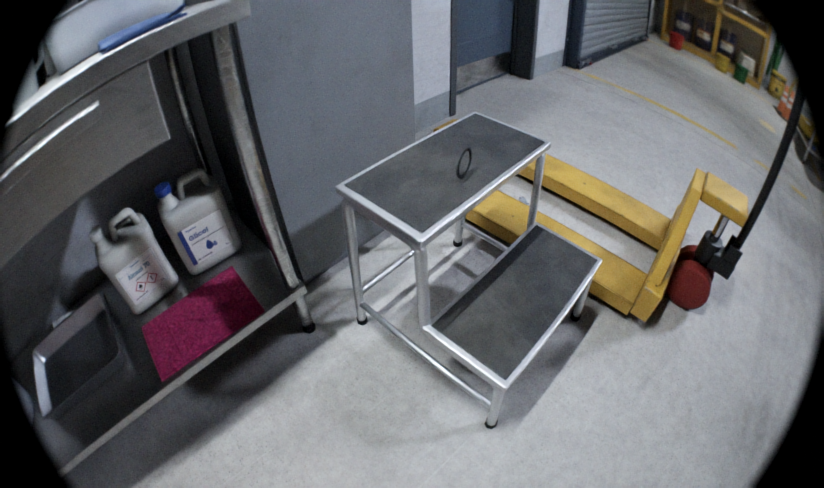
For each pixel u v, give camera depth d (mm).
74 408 636
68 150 373
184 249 913
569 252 948
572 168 1516
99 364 749
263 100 755
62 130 331
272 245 839
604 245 1308
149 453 765
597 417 857
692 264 991
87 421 620
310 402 933
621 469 736
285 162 888
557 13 2325
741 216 765
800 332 885
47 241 760
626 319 1072
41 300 787
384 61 947
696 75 3258
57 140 330
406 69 1020
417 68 1669
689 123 2161
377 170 784
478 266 1260
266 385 964
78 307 815
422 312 781
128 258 788
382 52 925
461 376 983
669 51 3990
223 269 1006
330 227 1120
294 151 892
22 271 695
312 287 1215
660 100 2423
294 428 877
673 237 911
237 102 599
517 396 929
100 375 693
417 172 774
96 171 430
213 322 872
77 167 398
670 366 930
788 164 1907
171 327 855
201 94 993
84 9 357
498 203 1354
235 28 618
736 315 1017
